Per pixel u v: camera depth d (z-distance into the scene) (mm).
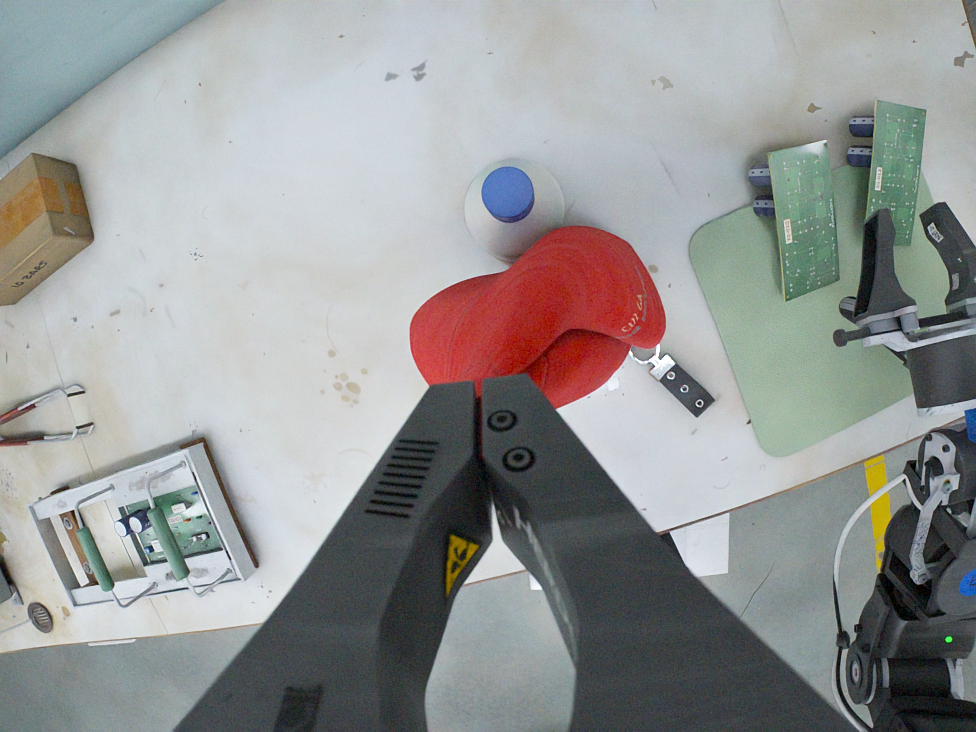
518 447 82
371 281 522
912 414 471
